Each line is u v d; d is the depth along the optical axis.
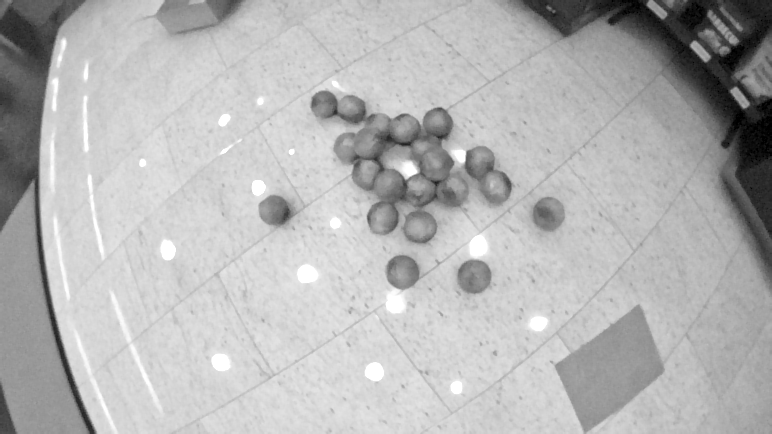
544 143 0.742
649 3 0.650
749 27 0.426
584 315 0.619
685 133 0.718
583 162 0.720
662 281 0.615
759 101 0.497
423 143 0.691
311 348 0.650
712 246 0.618
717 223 0.633
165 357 0.658
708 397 0.498
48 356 0.654
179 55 0.962
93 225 0.793
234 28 0.964
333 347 0.648
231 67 0.904
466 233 0.697
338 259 0.703
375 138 0.661
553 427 0.550
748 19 0.441
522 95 0.785
